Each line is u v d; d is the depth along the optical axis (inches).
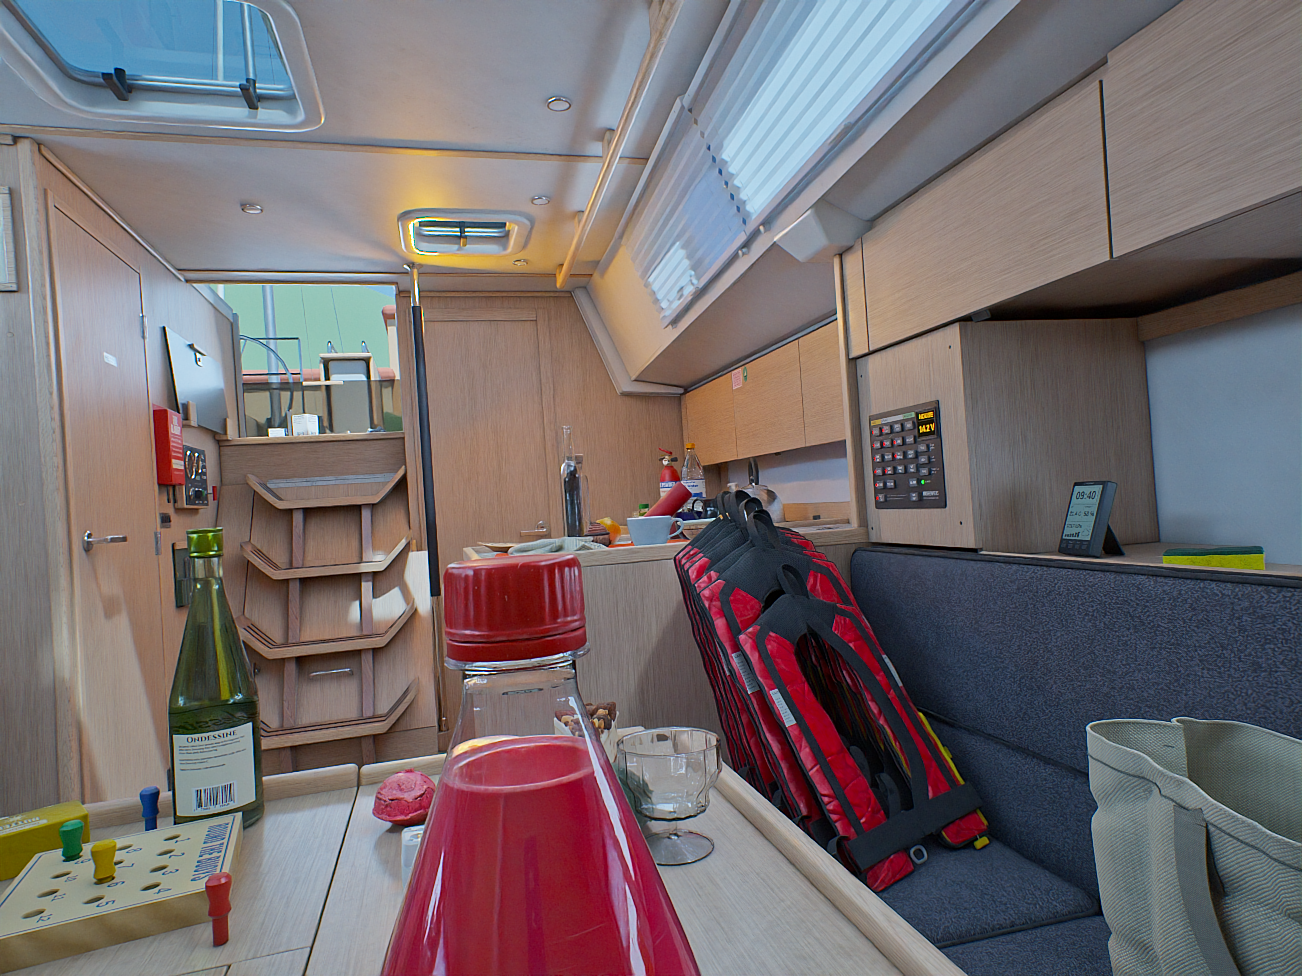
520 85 74.59
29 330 78.72
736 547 61.40
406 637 127.32
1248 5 37.05
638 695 66.85
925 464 63.27
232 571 128.94
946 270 58.38
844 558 71.89
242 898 26.45
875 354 69.50
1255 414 54.86
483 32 66.16
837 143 59.90
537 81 74.09
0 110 74.31
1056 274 48.46
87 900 25.20
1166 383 61.05
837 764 48.41
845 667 55.74
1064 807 46.98
